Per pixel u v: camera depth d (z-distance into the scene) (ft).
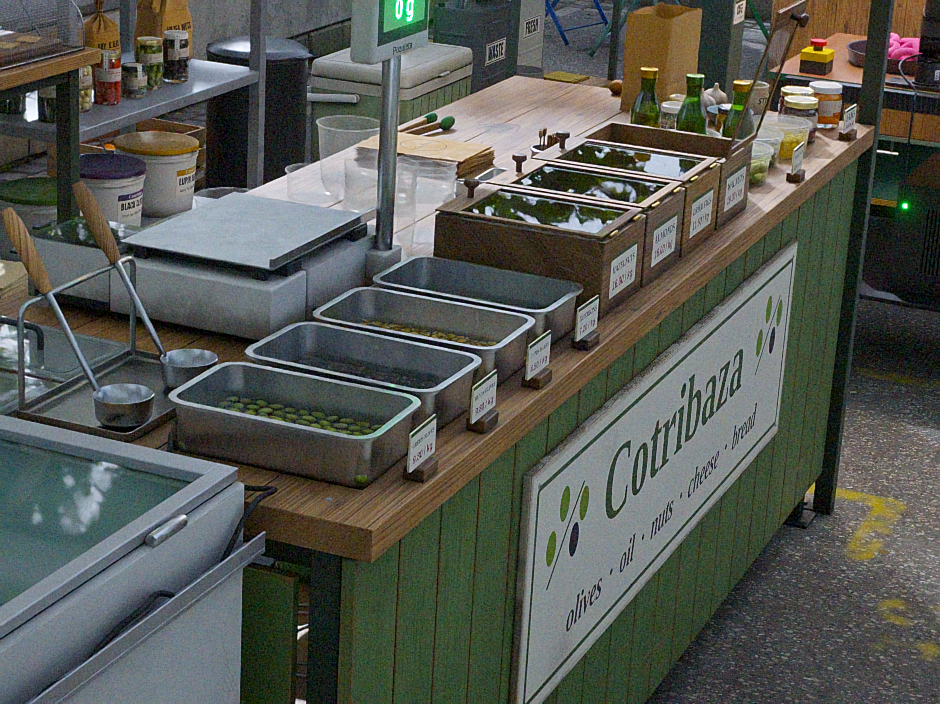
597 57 30.598
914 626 13.360
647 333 10.313
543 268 9.783
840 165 13.288
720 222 11.391
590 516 9.845
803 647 12.997
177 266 9.228
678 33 13.907
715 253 10.934
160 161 19.185
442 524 8.213
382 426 7.743
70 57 15.728
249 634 7.780
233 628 7.476
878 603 13.652
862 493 15.409
